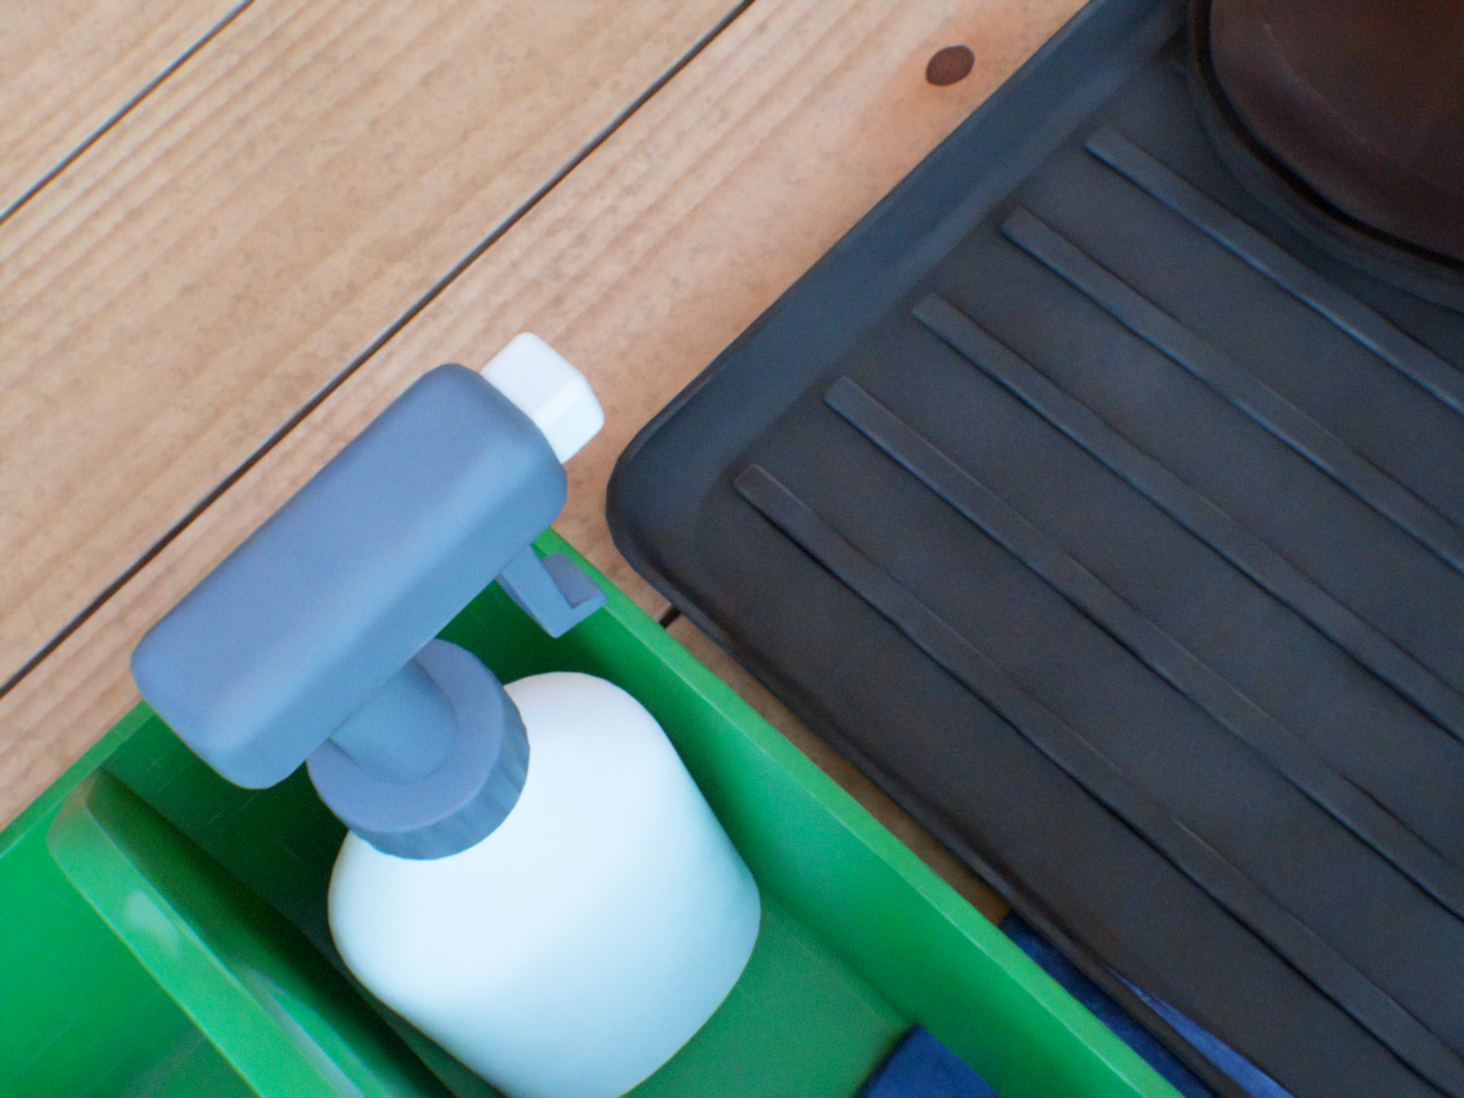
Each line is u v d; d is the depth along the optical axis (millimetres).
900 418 709
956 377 712
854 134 757
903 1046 627
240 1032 451
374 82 800
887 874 541
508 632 650
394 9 811
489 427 427
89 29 832
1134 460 686
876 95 762
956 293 723
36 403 773
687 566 701
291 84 806
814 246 743
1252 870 637
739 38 780
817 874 597
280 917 656
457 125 787
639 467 698
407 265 768
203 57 818
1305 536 671
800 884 620
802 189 753
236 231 786
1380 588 661
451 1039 562
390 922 518
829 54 771
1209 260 712
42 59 831
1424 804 635
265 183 792
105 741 586
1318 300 695
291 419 754
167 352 772
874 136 756
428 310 760
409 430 429
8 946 598
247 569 424
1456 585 658
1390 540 666
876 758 663
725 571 700
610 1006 585
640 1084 645
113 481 756
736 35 781
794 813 570
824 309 717
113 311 782
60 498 757
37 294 791
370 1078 510
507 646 657
